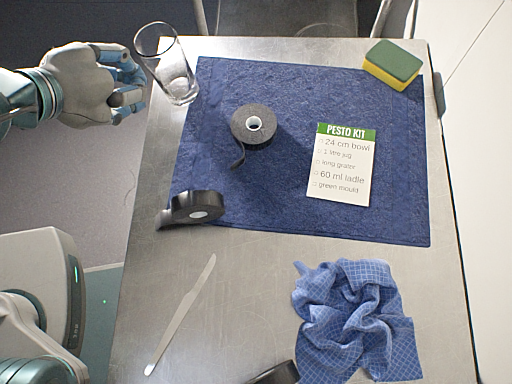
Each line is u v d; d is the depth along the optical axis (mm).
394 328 531
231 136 670
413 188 628
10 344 587
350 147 656
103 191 1616
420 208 616
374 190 628
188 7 1974
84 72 431
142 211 628
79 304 729
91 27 1942
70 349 687
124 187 1620
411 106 684
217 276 587
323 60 729
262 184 636
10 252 720
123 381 538
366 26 1267
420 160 646
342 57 731
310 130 671
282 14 1254
